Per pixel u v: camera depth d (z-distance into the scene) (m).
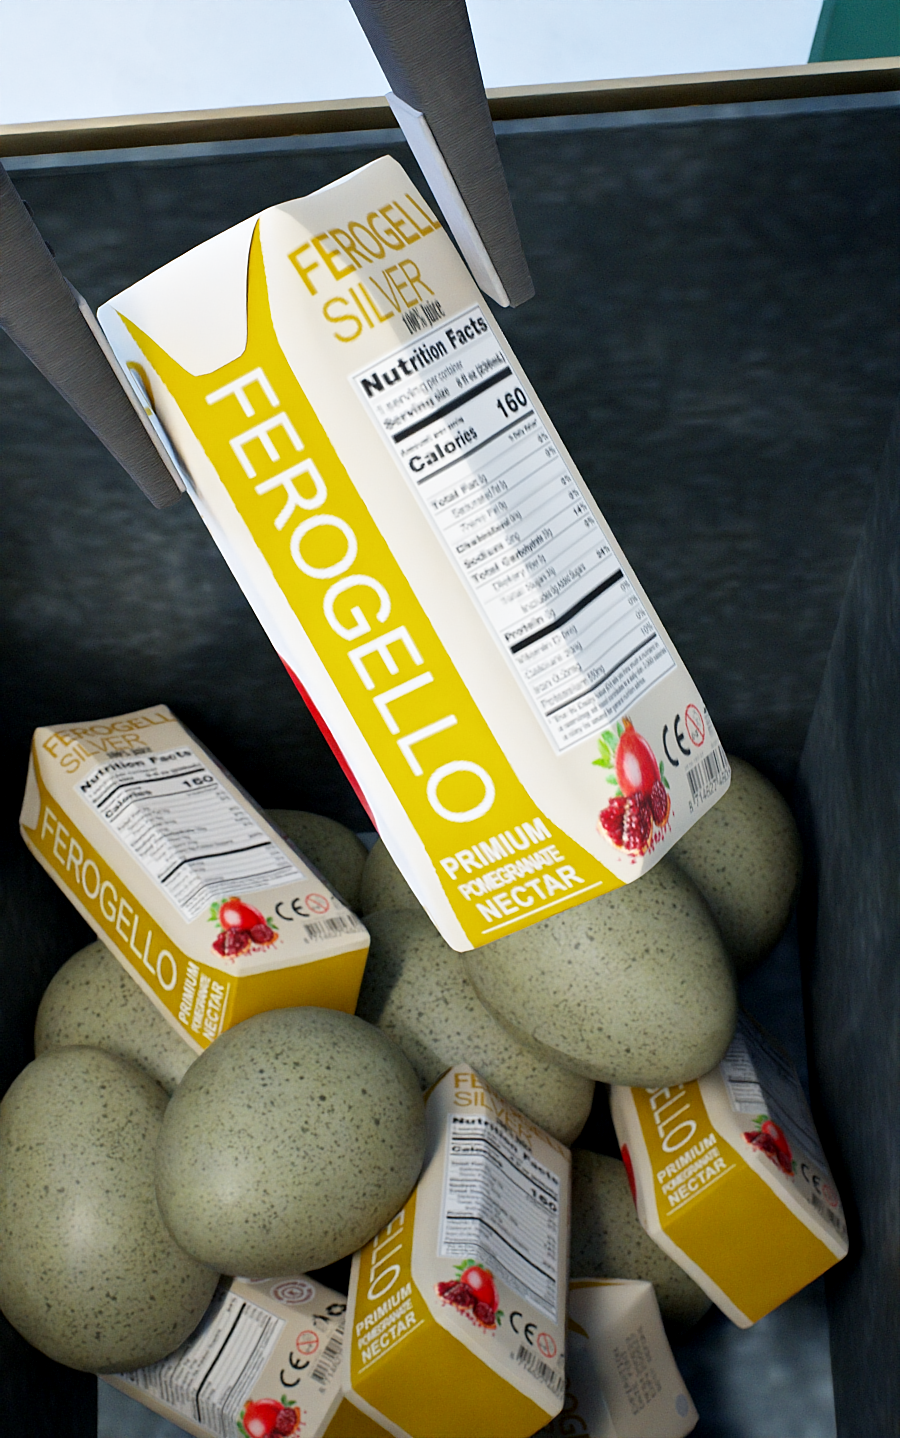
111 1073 0.844
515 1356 0.787
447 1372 0.785
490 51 1.100
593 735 0.482
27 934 0.935
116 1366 0.835
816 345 0.794
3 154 0.730
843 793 0.900
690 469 0.838
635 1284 0.861
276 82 1.102
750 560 0.876
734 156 0.733
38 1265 0.823
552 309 0.779
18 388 0.801
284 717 0.941
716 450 0.831
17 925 0.927
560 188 0.741
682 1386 0.866
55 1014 0.892
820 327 0.788
